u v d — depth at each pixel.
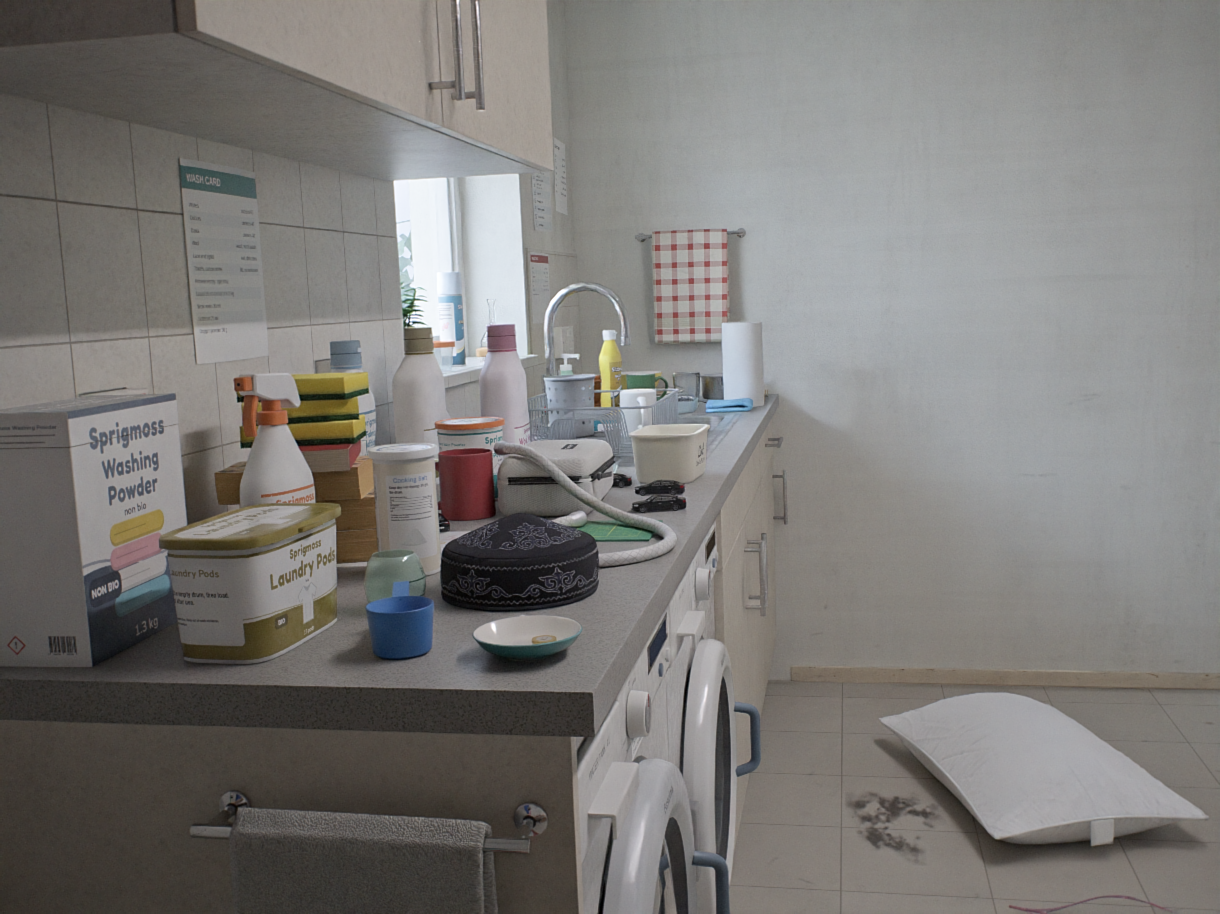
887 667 3.759
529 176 3.233
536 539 1.278
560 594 1.256
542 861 1.011
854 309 3.634
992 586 3.674
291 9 1.132
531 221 3.248
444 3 1.568
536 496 1.754
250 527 1.130
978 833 2.716
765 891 2.492
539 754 0.998
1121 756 2.762
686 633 1.661
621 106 3.675
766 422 3.139
